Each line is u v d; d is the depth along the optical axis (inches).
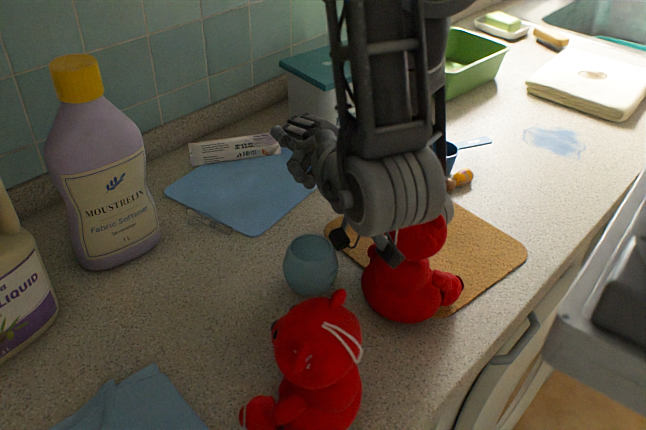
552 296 41.41
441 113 25.43
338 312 19.59
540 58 51.98
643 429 62.09
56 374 24.00
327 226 32.01
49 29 28.74
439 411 23.67
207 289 28.11
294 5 40.84
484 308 27.64
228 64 38.66
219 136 39.59
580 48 54.14
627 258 14.76
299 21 41.95
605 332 14.82
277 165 36.66
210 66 37.57
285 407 20.08
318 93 36.42
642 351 14.36
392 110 17.65
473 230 32.09
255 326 26.35
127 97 33.89
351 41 16.83
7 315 23.39
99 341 25.42
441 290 26.92
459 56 50.52
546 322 39.65
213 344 25.47
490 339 26.14
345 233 28.86
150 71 34.29
